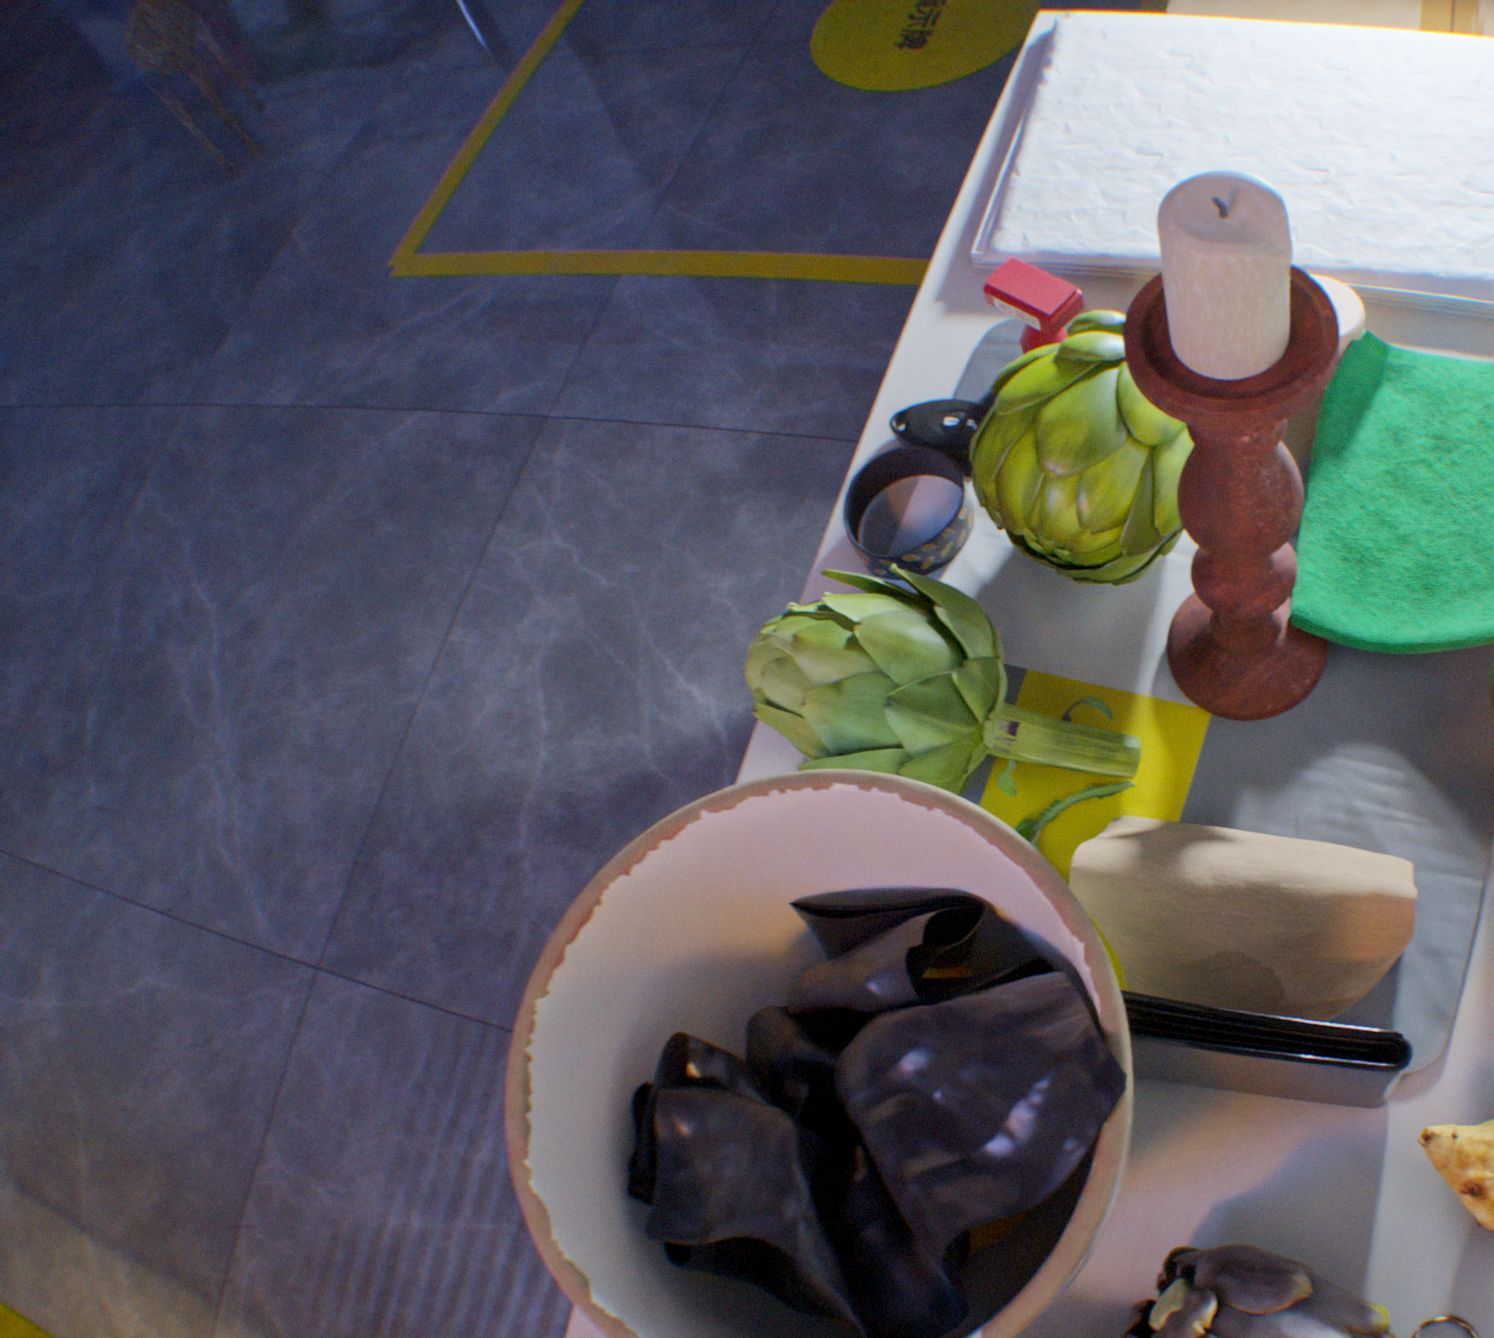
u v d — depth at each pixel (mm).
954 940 495
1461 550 632
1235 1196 552
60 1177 1440
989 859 431
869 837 459
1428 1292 526
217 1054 1468
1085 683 643
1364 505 648
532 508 1684
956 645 563
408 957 1475
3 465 1976
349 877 1526
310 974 1487
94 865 1603
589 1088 443
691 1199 429
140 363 1987
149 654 1720
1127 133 760
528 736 1556
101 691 1714
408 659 1628
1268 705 616
